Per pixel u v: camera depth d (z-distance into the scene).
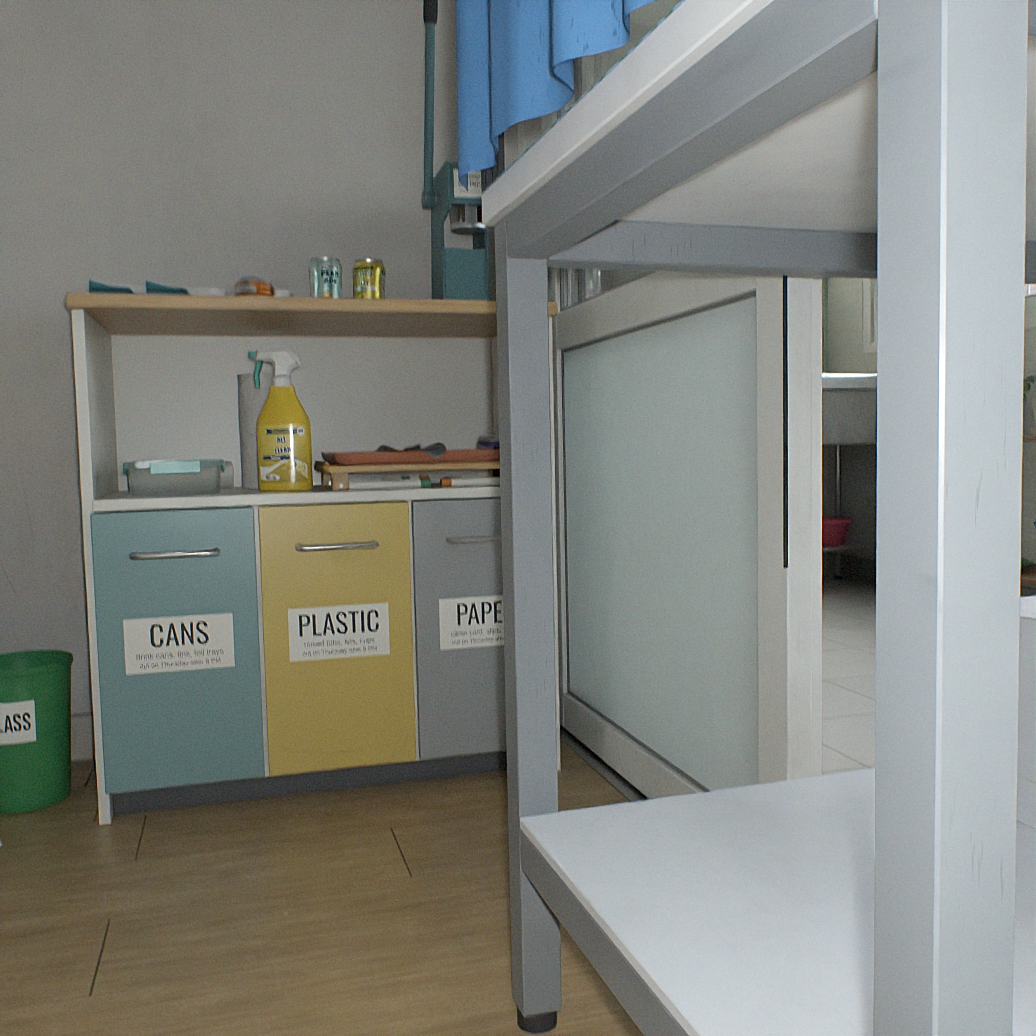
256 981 1.133
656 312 1.553
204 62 1.954
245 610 1.648
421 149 2.083
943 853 0.410
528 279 0.966
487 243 1.969
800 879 0.843
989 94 0.393
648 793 1.663
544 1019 1.021
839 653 2.789
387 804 1.688
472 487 1.743
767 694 1.271
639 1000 0.720
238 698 1.654
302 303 1.636
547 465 0.984
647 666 1.678
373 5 2.037
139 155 1.932
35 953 1.207
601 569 1.872
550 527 0.989
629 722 1.767
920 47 0.398
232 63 1.968
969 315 0.397
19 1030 1.045
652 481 1.627
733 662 1.384
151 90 1.930
